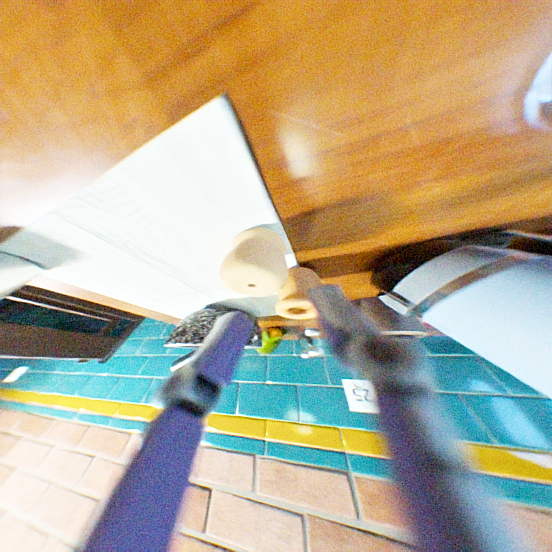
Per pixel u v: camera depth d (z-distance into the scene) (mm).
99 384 659
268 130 63
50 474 468
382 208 93
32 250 132
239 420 435
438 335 444
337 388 427
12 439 585
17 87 54
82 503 400
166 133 64
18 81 53
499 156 69
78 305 438
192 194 86
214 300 229
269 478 344
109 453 465
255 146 67
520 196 85
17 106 58
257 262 74
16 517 419
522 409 318
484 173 75
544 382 66
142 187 83
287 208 94
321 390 433
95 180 81
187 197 88
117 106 58
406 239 115
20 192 87
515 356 70
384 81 52
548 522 238
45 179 81
